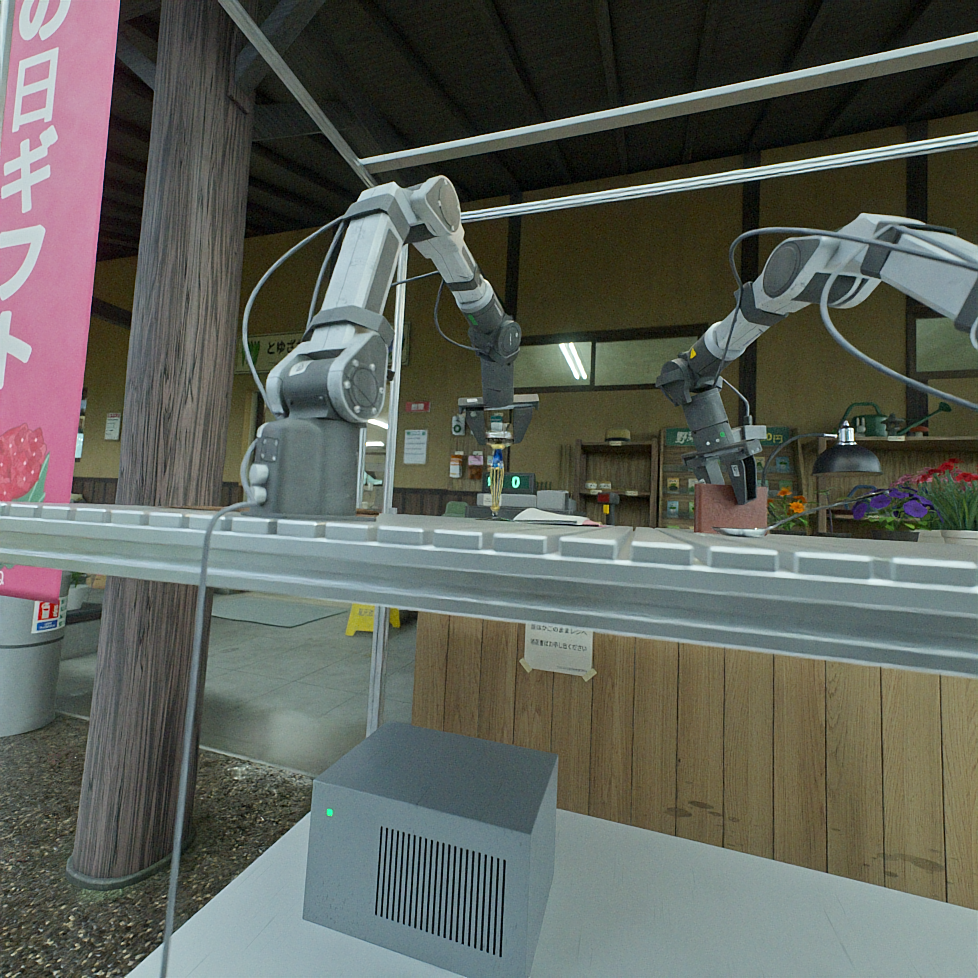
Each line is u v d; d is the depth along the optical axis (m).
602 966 0.761
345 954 0.759
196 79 1.301
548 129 1.080
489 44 2.305
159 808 1.215
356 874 0.796
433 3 2.027
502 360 0.801
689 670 1.369
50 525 0.444
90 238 0.895
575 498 3.385
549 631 1.500
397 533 0.340
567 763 1.453
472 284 0.686
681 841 1.065
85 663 2.661
